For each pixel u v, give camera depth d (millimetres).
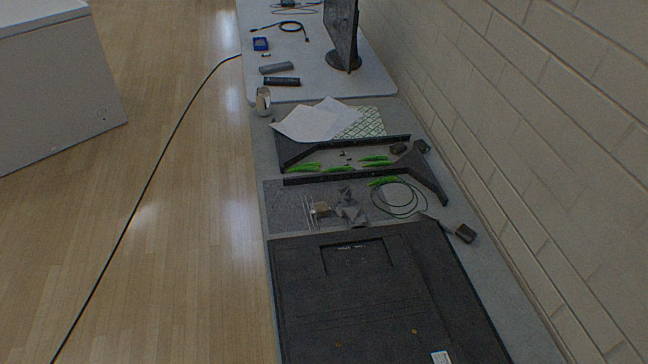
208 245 2153
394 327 1014
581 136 983
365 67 2145
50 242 2116
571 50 986
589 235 988
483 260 1271
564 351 1109
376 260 1178
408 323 1024
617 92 875
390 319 1029
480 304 1152
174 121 2933
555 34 1030
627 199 877
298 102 1896
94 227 2202
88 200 2342
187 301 1912
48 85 2370
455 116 1566
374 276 1120
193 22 4185
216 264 2069
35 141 2479
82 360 1691
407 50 1946
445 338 999
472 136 1462
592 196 968
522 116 1187
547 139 1097
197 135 2827
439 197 1449
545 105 1091
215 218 2290
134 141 2748
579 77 971
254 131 1697
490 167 1371
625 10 836
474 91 1420
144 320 1833
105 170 2530
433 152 1652
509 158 1266
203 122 2940
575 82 984
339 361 946
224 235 2206
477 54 1379
